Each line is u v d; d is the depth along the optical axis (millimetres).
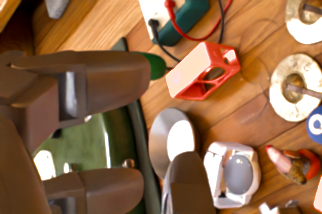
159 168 670
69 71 201
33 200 134
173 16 621
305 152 501
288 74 529
